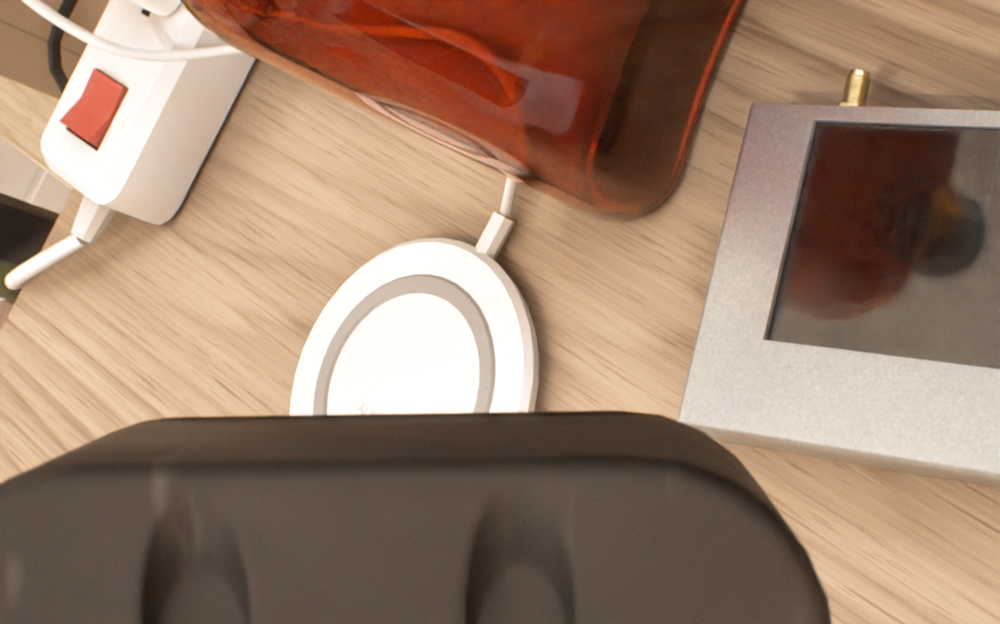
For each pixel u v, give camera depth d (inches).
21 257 34.31
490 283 22.87
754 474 20.40
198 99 26.57
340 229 25.18
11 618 3.90
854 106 19.78
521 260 23.13
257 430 4.50
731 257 20.25
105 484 3.88
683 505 3.84
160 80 26.21
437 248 23.54
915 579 18.97
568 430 4.45
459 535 3.86
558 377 22.35
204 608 3.96
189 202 27.20
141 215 26.96
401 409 23.25
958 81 20.05
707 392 20.02
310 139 25.97
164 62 26.18
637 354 21.73
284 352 25.26
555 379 22.37
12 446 28.30
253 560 3.88
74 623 3.89
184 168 26.90
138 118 26.26
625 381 21.74
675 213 21.89
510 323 22.52
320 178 25.66
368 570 3.87
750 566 3.84
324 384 24.11
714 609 3.85
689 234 21.70
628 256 22.15
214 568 3.95
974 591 18.56
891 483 19.39
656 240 21.96
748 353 19.83
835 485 19.77
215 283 26.43
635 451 4.02
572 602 3.89
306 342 24.54
